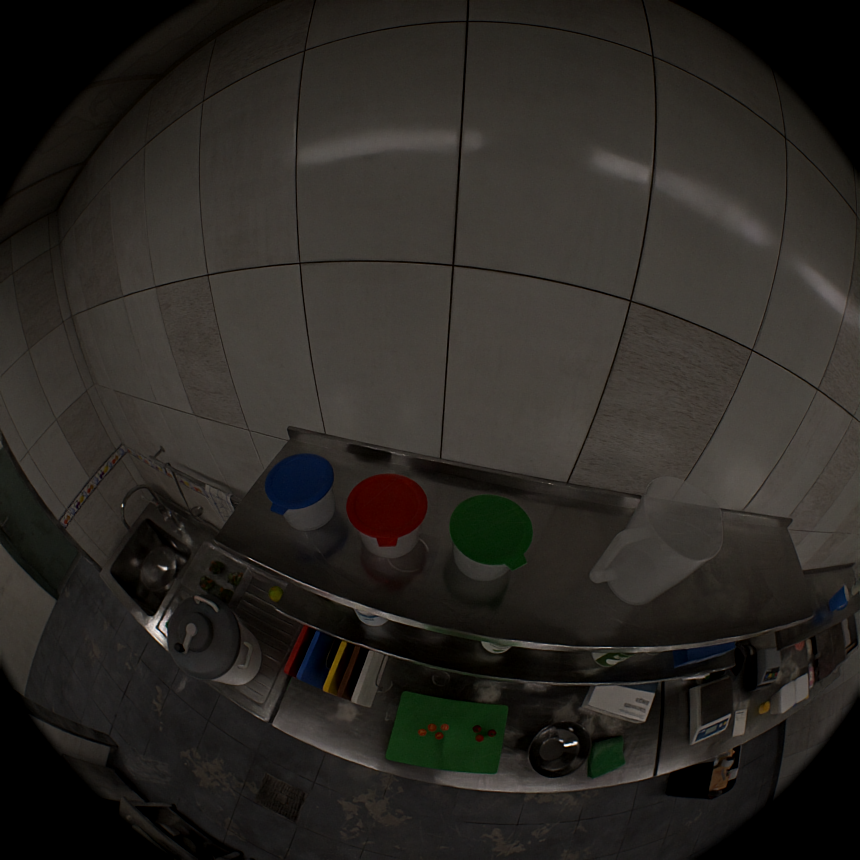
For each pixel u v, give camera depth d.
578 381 0.467
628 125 0.213
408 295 0.451
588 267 0.360
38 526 1.093
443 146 0.301
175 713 1.008
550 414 0.516
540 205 0.327
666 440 0.480
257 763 0.953
